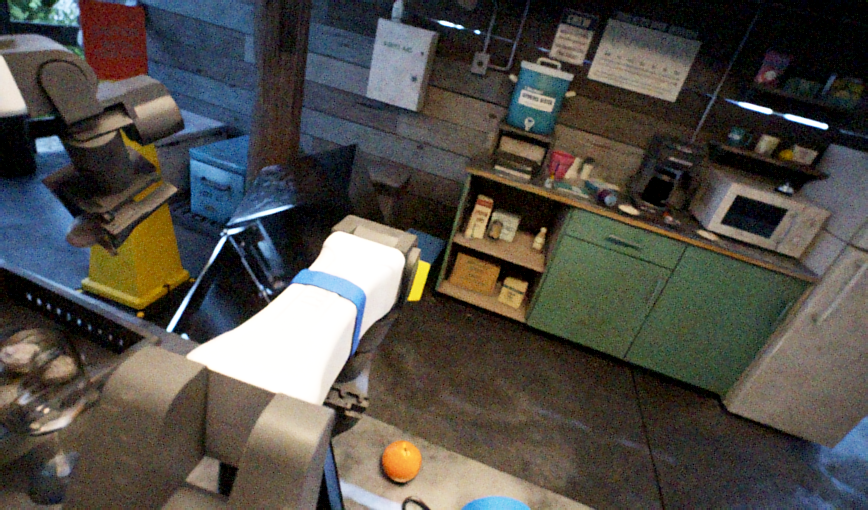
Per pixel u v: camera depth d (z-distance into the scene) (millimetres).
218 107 3149
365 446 686
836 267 1904
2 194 2540
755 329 2142
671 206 2475
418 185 2961
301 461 159
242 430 196
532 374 2255
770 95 2225
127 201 546
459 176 2857
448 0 2463
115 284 1836
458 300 2631
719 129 2346
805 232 2045
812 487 2012
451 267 2849
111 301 1860
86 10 1380
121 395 165
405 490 637
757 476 1990
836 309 1957
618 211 2107
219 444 202
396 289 354
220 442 201
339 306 257
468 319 2559
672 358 2325
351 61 2752
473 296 2595
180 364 179
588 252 2224
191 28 2962
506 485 684
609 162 2569
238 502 159
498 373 2200
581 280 2294
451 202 2944
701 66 2257
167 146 2634
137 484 162
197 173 2557
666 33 2239
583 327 2398
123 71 1575
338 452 665
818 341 2033
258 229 1640
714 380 2308
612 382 2352
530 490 686
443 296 2649
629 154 2521
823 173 2128
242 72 2988
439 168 2873
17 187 2644
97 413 165
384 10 2578
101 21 1440
